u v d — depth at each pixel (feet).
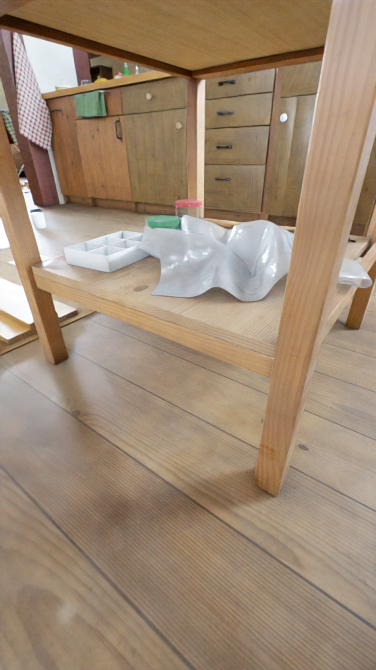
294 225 6.393
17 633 1.068
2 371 2.366
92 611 1.117
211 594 1.156
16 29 1.612
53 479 1.573
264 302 1.468
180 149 6.959
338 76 0.679
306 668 0.987
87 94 7.516
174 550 1.285
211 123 6.299
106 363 2.440
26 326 2.801
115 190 8.687
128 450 1.721
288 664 0.995
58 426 1.880
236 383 2.208
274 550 1.280
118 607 1.126
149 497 1.485
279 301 1.476
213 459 1.664
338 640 1.043
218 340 1.301
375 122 0.733
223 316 1.348
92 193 9.298
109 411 1.984
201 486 1.530
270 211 6.369
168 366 2.395
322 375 2.275
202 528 1.359
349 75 0.668
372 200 5.261
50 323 2.267
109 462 1.656
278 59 2.250
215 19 1.636
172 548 1.292
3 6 1.358
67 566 1.240
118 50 2.091
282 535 1.330
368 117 0.681
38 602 1.141
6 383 2.241
